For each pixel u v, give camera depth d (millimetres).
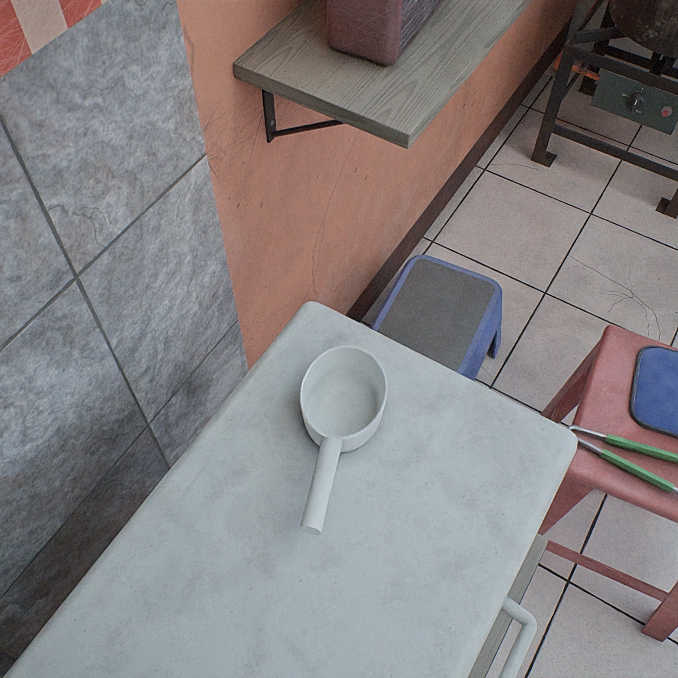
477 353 1512
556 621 1411
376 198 1499
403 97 811
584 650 1382
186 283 986
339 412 796
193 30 761
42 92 625
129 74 708
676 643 1388
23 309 728
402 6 783
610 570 1282
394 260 1827
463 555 712
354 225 1458
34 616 1034
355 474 759
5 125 607
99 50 660
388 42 808
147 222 845
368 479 756
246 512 736
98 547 1113
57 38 613
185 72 781
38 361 786
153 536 721
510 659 675
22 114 617
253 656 659
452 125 1735
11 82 592
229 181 963
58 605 1083
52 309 767
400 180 1582
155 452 1137
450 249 1942
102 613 680
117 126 727
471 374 1520
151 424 1083
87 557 1096
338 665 655
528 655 1377
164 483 755
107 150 730
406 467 764
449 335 1522
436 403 807
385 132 793
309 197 1208
